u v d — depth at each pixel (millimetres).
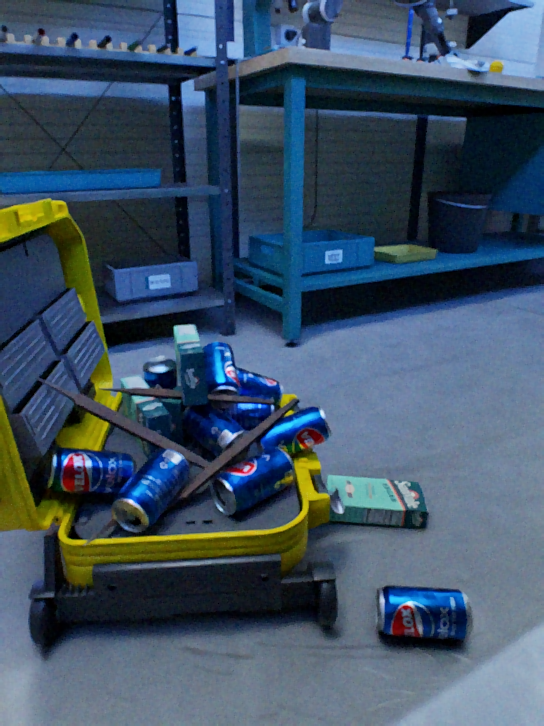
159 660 658
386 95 2120
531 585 769
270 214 2395
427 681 628
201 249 2283
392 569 806
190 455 794
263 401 851
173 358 1670
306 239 2175
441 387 1447
